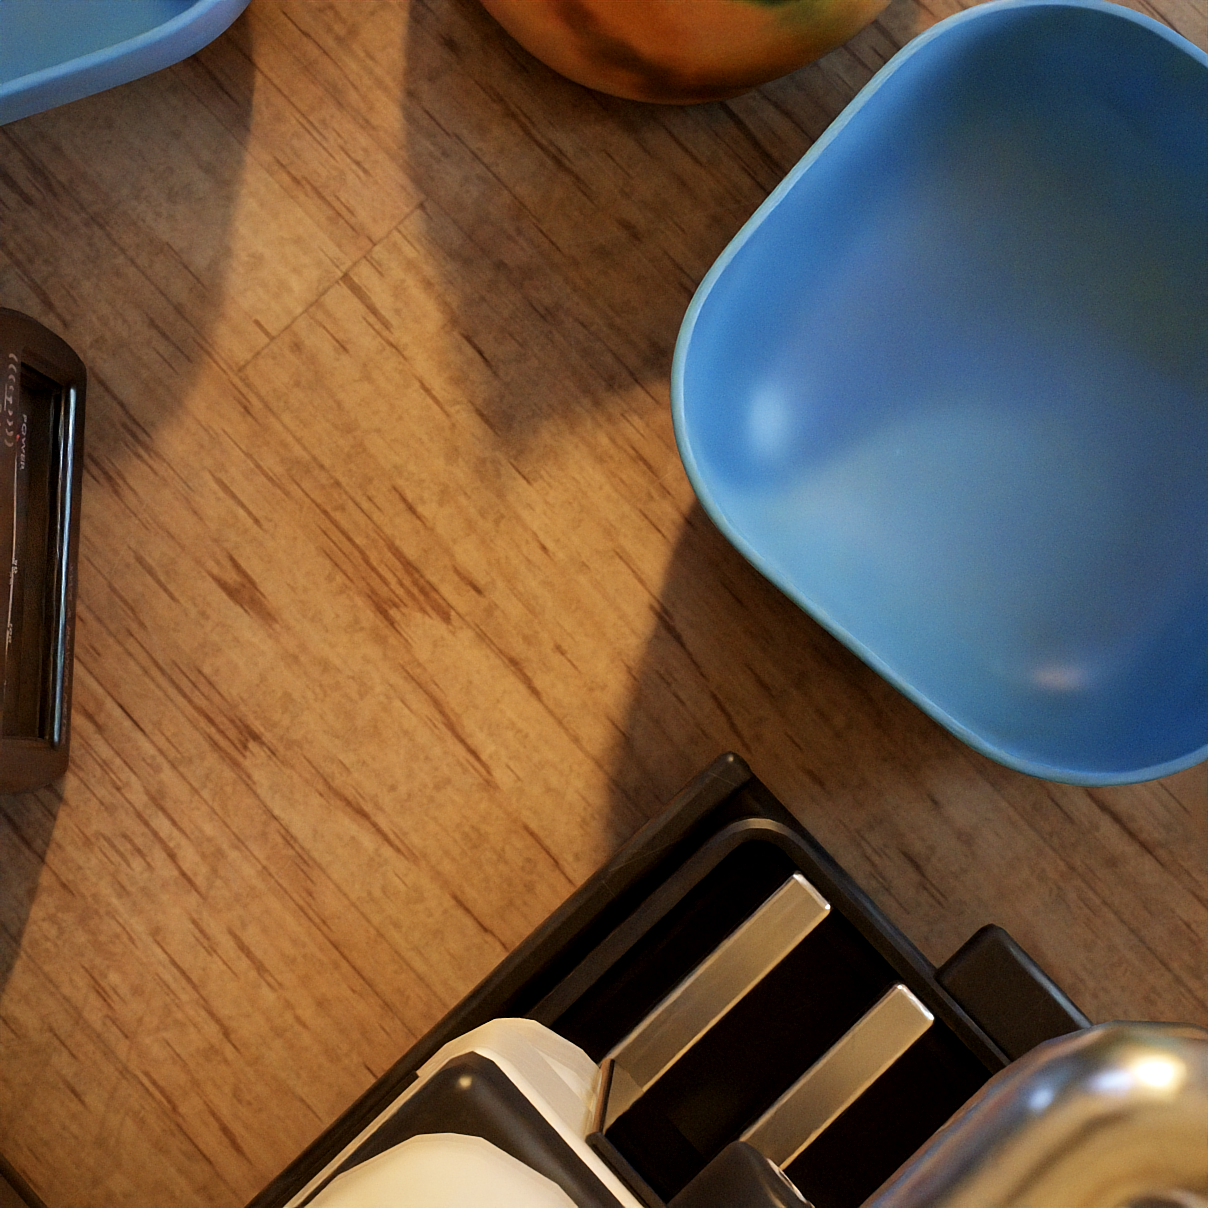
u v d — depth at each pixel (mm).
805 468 433
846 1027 380
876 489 433
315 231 450
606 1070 225
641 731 433
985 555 430
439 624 437
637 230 448
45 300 450
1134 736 409
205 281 449
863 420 435
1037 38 417
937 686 415
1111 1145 155
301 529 441
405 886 430
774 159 449
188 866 432
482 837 431
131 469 444
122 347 448
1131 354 435
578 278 447
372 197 451
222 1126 425
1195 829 426
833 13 422
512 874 430
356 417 444
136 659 439
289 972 429
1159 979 423
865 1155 401
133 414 446
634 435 442
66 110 456
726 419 427
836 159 414
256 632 439
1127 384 434
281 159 452
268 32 456
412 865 431
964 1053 400
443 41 455
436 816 432
